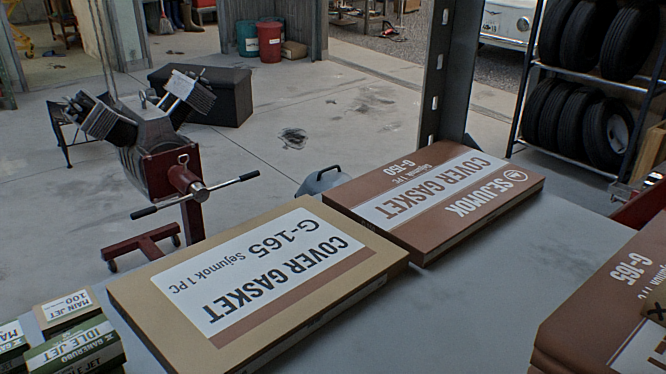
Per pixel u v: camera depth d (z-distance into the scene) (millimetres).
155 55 5985
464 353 359
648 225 409
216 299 378
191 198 1791
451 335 373
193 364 326
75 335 314
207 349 337
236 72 4186
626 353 295
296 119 4378
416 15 8096
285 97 4837
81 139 3980
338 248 433
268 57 5722
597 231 490
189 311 367
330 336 371
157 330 351
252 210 3130
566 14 3182
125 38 5263
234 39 6056
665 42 2777
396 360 352
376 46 6457
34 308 363
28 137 3998
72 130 4123
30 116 4360
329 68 5637
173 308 370
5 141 3931
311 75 5418
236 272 405
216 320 360
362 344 364
